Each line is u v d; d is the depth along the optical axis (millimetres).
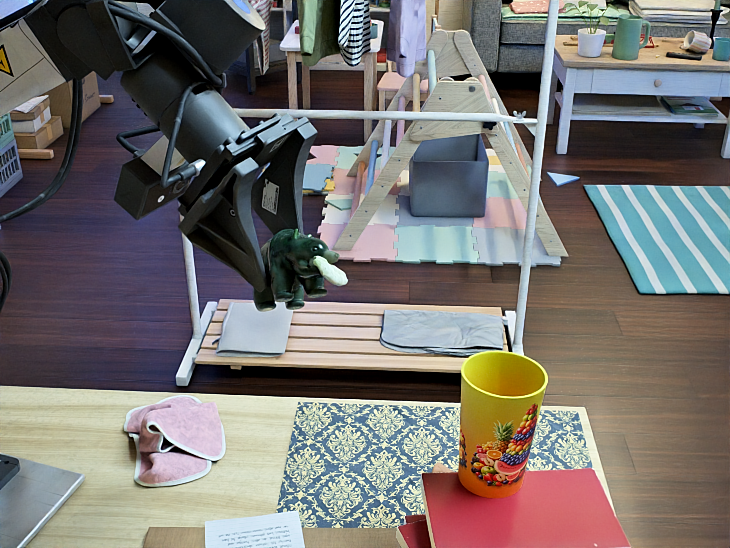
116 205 3474
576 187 3662
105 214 3394
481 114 2125
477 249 3102
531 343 2560
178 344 2549
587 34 3795
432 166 3246
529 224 2259
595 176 3778
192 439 1011
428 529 783
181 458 991
